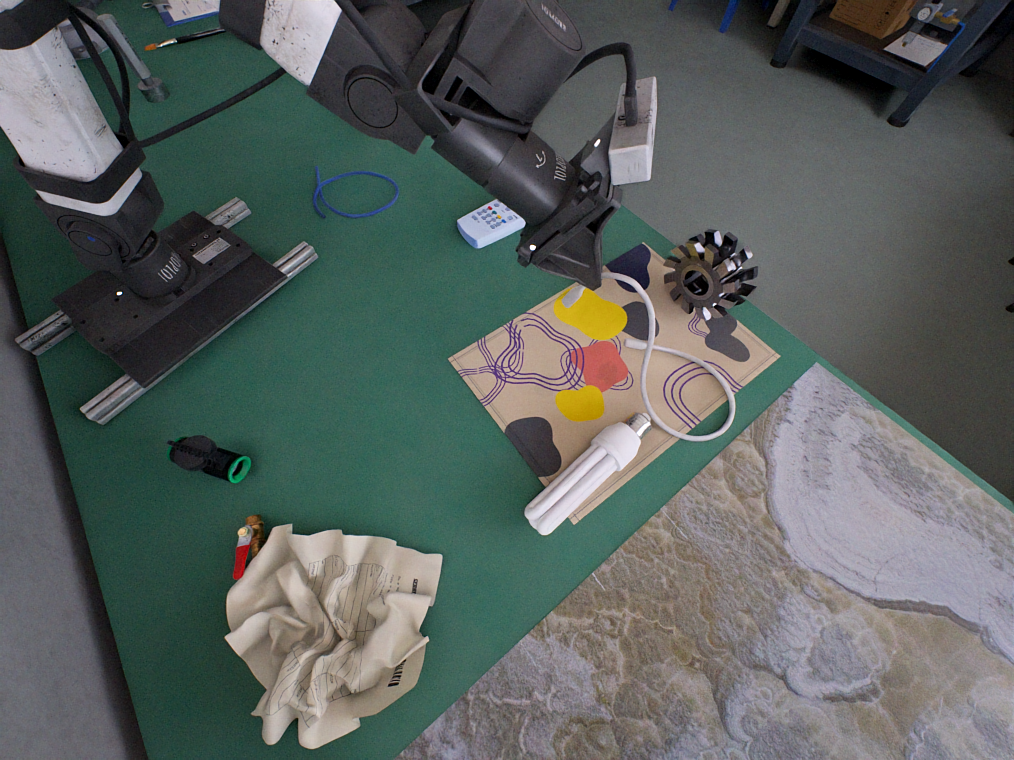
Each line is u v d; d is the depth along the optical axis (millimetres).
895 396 1423
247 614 363
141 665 355
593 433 457
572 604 378
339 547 385
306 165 673
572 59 259
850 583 389
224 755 327
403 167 673
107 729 336
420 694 347
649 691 348
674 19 2727
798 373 497
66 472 463
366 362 499
